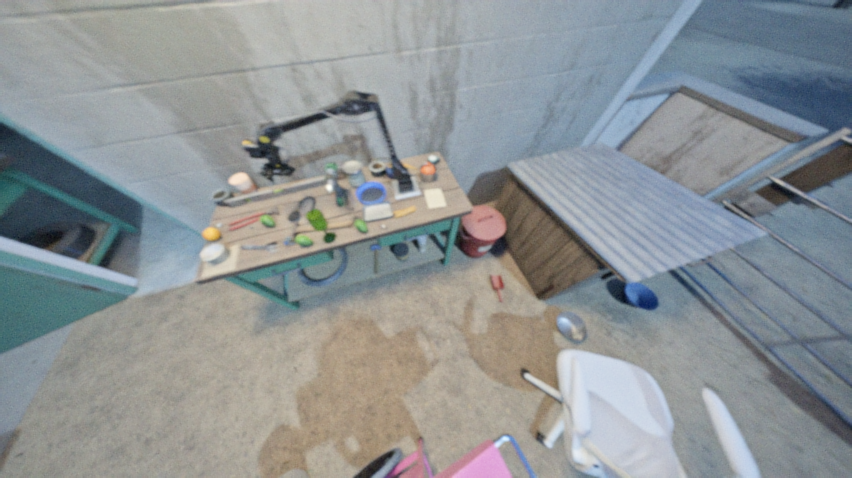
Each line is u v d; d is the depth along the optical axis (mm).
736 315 1580
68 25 685
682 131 1792
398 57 1015
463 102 1296
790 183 1351
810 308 1309
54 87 780
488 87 1267
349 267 1708
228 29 790
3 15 639
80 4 662
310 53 911
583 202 1286
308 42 882
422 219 1175
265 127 815
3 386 1458
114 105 863
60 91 792
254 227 1162
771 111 1461
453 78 1167
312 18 831
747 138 1500
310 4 800
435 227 1325
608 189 1351
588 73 1391
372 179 1361
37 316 1515
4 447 1287
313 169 1362
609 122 1849
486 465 724
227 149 1118
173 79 854
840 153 1186
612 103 1669
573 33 1163
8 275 1278
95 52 743
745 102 1534
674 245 1075
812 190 1298
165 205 1264
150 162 1062
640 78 1551
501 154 1763
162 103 900
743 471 760
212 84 899
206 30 777
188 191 1237
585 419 840
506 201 1788
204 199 1307
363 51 958
